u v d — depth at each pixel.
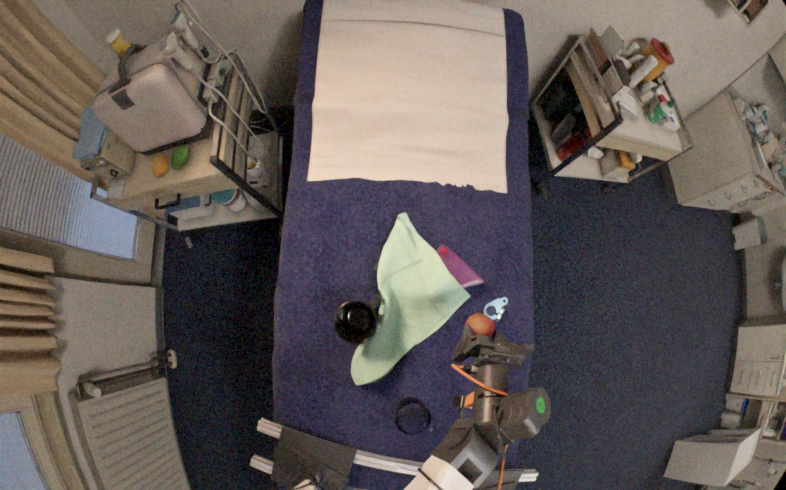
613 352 1.244
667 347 1.221
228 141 0.803
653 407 1.138
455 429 0.334
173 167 0.736
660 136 0.792
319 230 0.730
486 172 0.754
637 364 1.216
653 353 1.222
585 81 0.855
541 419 0.289
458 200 0.744
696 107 0.949
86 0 0.401
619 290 1.313
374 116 0.732
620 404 1.171
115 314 0.947
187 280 1.347
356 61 0.708
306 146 0.766
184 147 0.723
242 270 1.358
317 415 0.640
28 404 0.330
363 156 0.761
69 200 0.745
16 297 0.333
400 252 0.680
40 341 0.402
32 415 0.327
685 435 1.027
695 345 1.199
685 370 1.167
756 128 0.539
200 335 1.292
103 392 0.691
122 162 0.708
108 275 1.004
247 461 1.154
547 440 1.160
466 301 0.695
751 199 0.964
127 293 1.051
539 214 1.403
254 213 1.253
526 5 0.766
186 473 1.109
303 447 0.587
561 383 1.226
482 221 0.731
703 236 1.367
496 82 0.707
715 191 0.938
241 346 1.285
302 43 0.698
